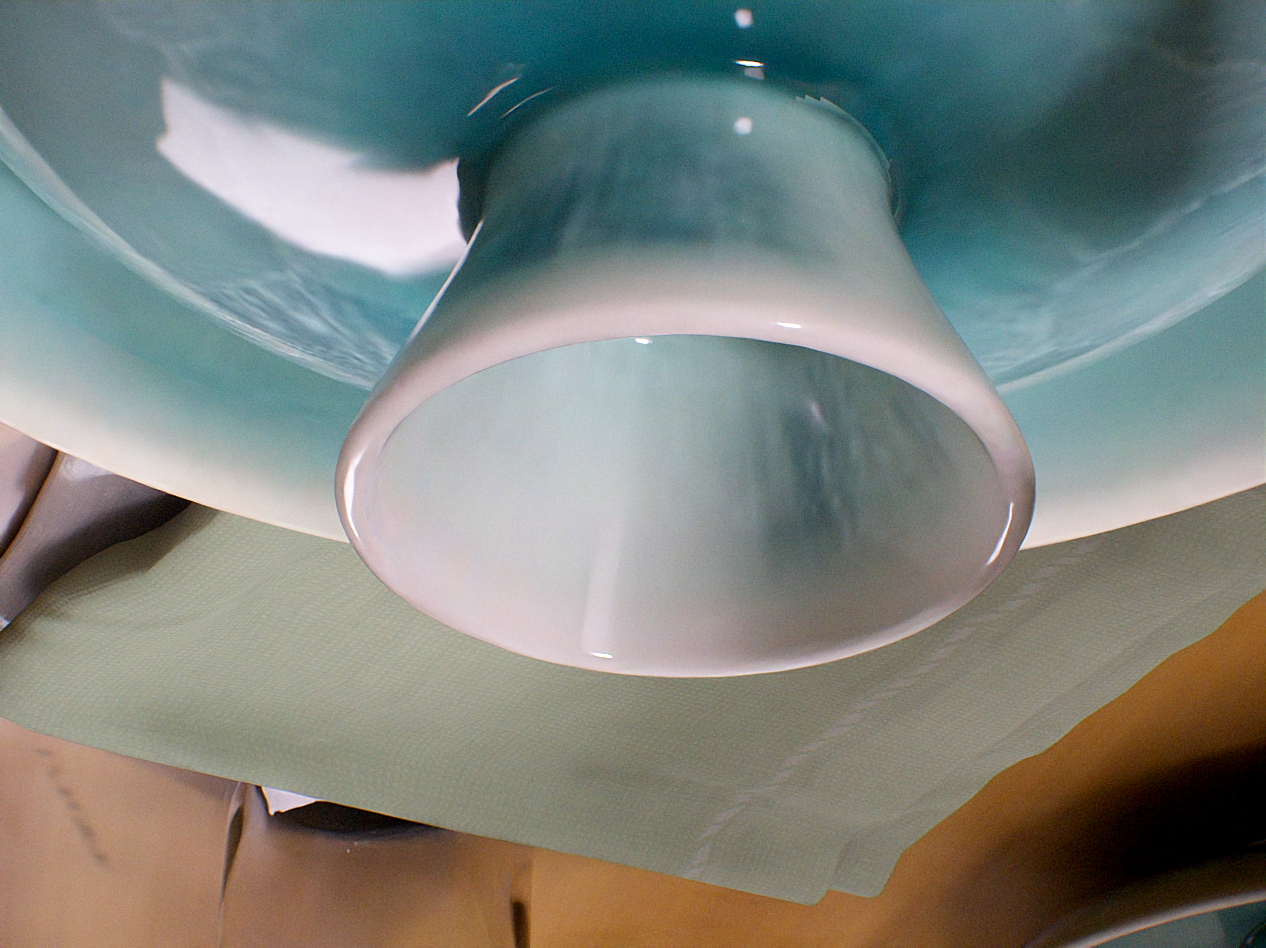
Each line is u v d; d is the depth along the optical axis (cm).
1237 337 13.6
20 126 11.1
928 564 10.1
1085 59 9.9
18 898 38.9
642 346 10.7
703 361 10.8
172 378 13.9
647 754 30.8
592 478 10.6
